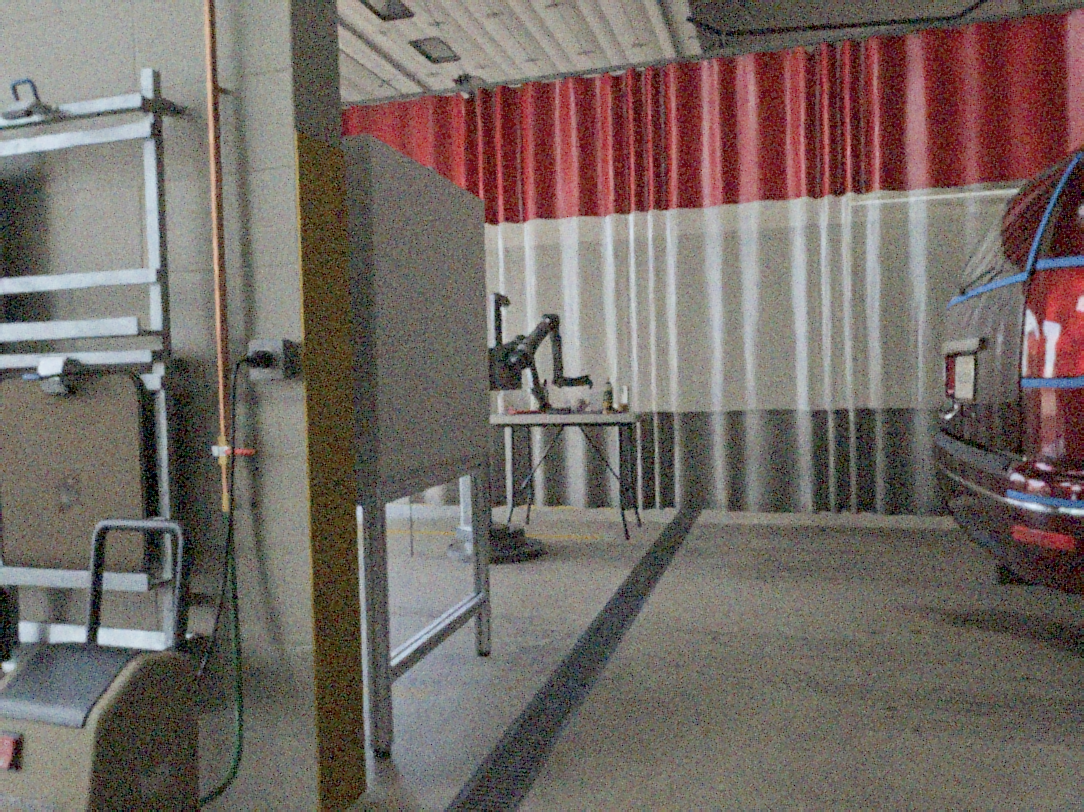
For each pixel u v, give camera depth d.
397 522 5.732
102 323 1.738
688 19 7.226
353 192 2.106
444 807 1.901
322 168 1.852
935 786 1.935
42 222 1.961
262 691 1.833
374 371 2.109
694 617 3.321
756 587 3.754
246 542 1.832
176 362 1.825
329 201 1.878
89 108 1.773
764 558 4.329
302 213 1.772
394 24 7.309
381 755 2.160
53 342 1.964
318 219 1.833
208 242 1.832
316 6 1.850
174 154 1.850
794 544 4.655
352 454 1.956
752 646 2.953
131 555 1.798
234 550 1.802
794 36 8.798
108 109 1.760
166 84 1.849
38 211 1.963
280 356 1.745
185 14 1.828
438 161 5.882
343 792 1.890
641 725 2.315
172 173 1.853
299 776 1.814
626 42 7.837
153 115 1.770
